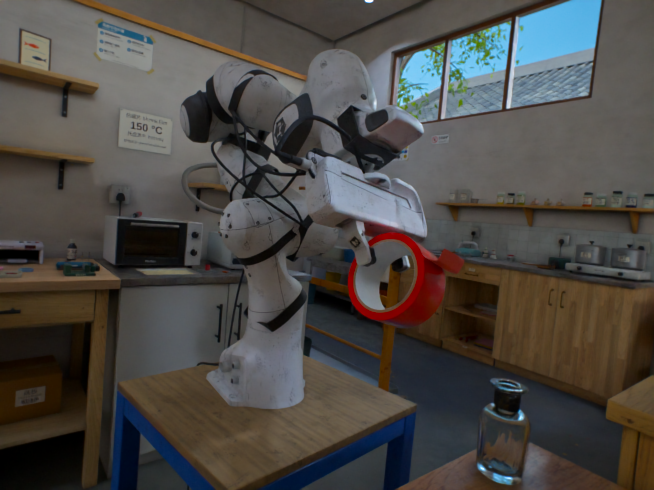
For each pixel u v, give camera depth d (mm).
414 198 570
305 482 635
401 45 5120
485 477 575
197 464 592
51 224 1897
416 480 553
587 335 2869
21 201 1820
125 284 1569
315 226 803
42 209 1870
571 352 2945
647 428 575
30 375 1579
